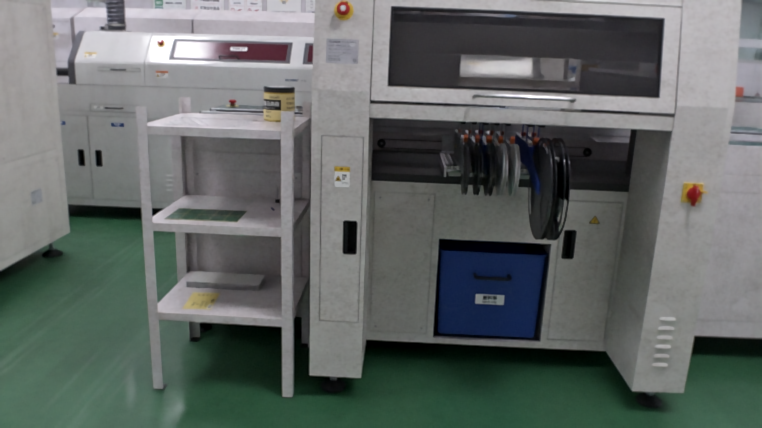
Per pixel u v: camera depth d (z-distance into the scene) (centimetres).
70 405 207.0
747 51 922.6
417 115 192.2
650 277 201.8
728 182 236.6
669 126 189.6
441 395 223.2
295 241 250.1
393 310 240.7
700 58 186.3
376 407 214.2
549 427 205.7
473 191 210.6
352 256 204.2
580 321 238.6
